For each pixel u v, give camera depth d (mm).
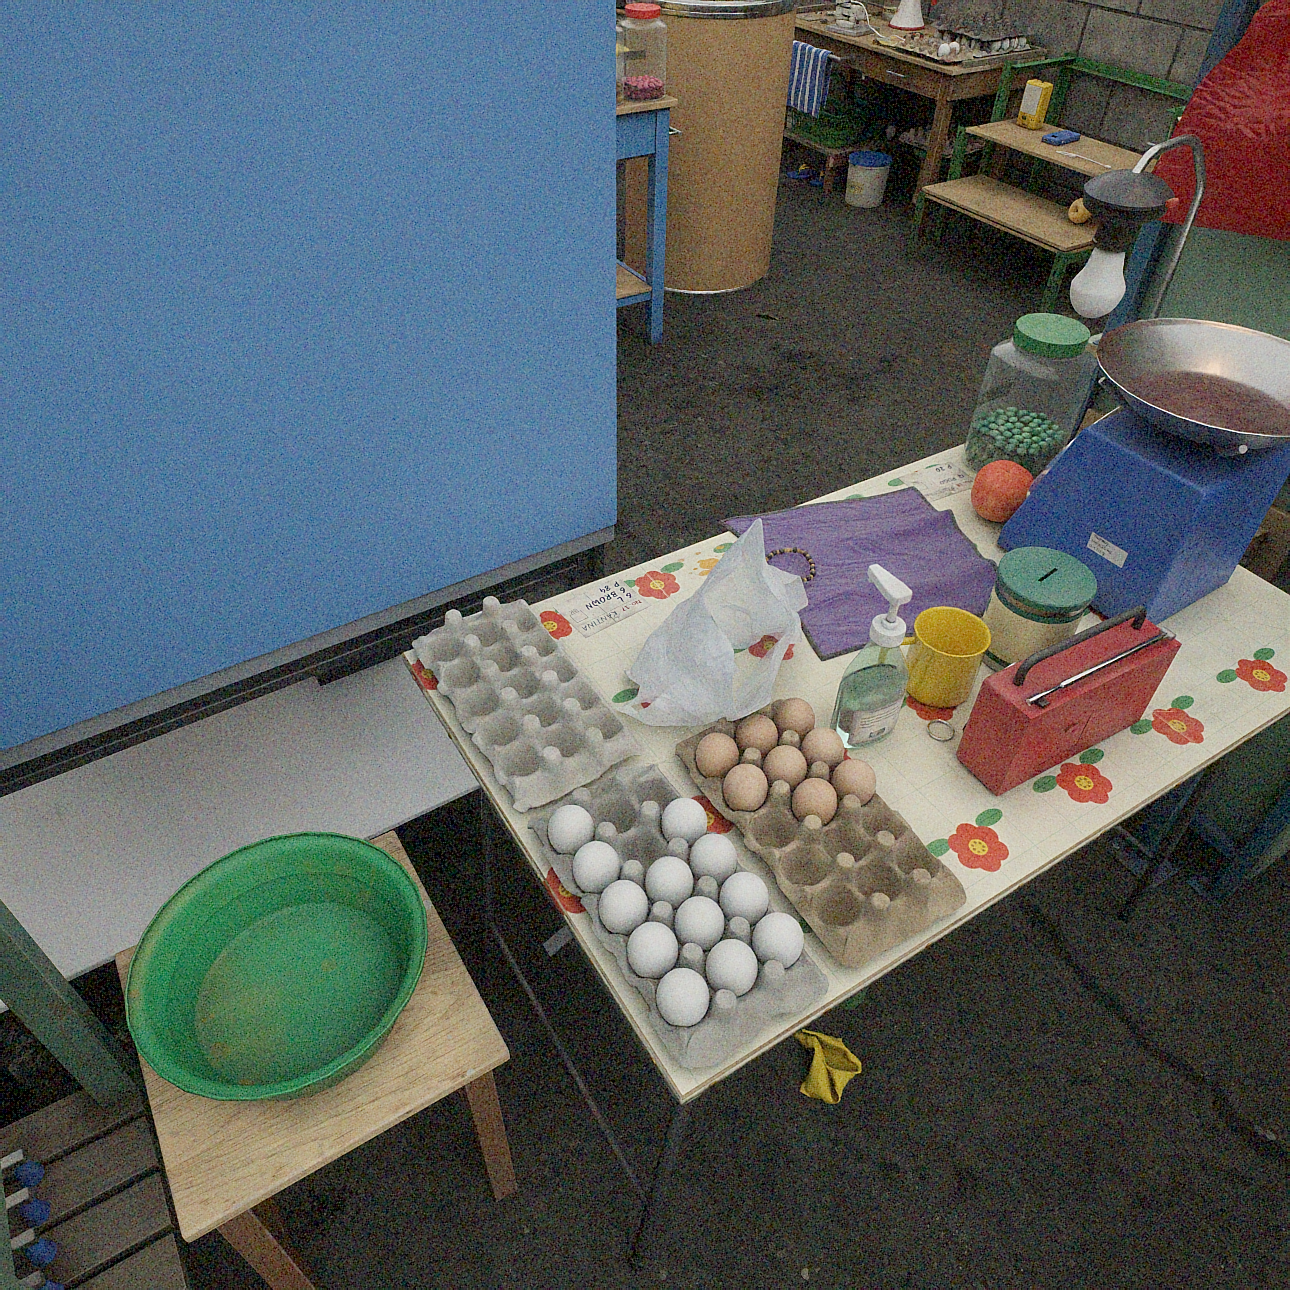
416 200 899
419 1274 1273
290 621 1102
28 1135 1182
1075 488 1152
